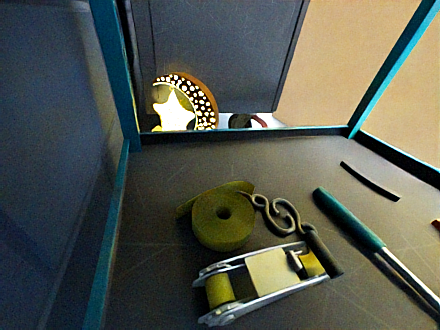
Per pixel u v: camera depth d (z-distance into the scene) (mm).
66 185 200
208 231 236
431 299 220
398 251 279
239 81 595
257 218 293
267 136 514
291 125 1034
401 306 220
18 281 131
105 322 175
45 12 200
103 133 343
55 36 213
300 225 284
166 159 384
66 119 214
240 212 267
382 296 226
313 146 519
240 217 262
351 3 688
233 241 228
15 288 129
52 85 194
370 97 520
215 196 282
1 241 122
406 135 639
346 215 296
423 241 301
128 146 344
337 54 759
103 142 338
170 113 504
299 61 905
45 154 171
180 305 191
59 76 210
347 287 228
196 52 507
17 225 134
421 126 605
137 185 315
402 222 328
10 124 137
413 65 592
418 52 578
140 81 1265
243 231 242
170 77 440
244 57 555
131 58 893
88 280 230
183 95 567
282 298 208
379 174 446
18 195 137
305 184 378
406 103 622
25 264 138
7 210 127
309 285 202
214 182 347
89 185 265
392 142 673
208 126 493
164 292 198
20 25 160
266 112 706
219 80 573
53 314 164
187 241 247
